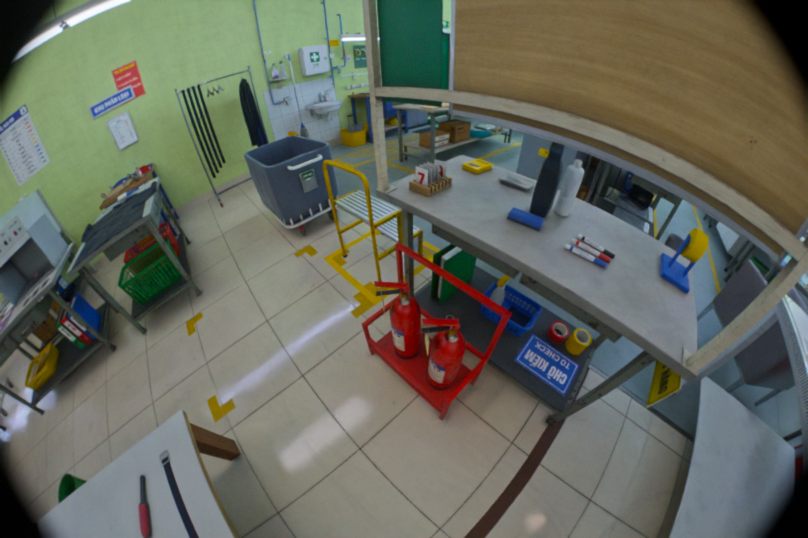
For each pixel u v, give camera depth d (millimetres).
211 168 2566
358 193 1625
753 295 673
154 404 1025
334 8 2542
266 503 773
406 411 1108
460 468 907
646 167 318
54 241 825
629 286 563
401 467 924
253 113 2382
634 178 1557
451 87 524
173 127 2128
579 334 1099
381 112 733
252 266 1879
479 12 355
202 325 1464
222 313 1540
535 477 835
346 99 3699
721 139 184
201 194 2870
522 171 2273
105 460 687
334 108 3308
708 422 609
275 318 1511
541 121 409
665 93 224
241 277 1793
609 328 637
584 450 876
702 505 370
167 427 627
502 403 1103
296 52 2676
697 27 116
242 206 2672
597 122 343
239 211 2588
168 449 570
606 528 590
